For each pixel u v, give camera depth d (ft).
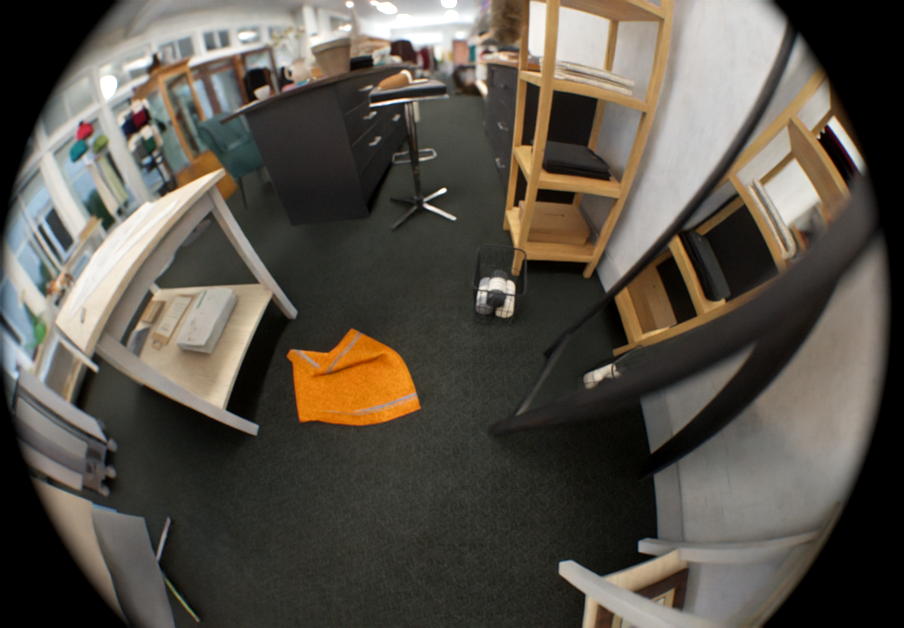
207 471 2.184
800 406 0.513
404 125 7.794
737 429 1.115
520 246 3.540
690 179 1.714
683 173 1.796
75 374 1.968
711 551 0.680
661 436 2.107
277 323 3.669
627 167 2.411
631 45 1.776
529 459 2.425
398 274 4.150
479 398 2.891
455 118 10.456
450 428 2.697
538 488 2.223
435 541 1.956
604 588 0.924
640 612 0.487
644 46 1.563
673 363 0.607
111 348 0.862
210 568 1.306
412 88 2.937
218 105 7.720
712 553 0.657
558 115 3.357
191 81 3.820
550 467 2.344
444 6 16.800
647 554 1.476
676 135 1.727
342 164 4.217
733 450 1.089
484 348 3.282
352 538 1.950
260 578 1.447
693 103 1.300
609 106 2.862
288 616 1.187
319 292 4.014
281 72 9.537
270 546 1.752
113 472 1.499
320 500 2.186
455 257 4.327
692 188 1.716
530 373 3.035
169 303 3.174
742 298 0.402
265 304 3.010
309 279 4.217
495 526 2.022
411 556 1.854
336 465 2.444
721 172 0.771
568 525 1.926
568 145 3.051
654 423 2.284
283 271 4.408
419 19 23.273
